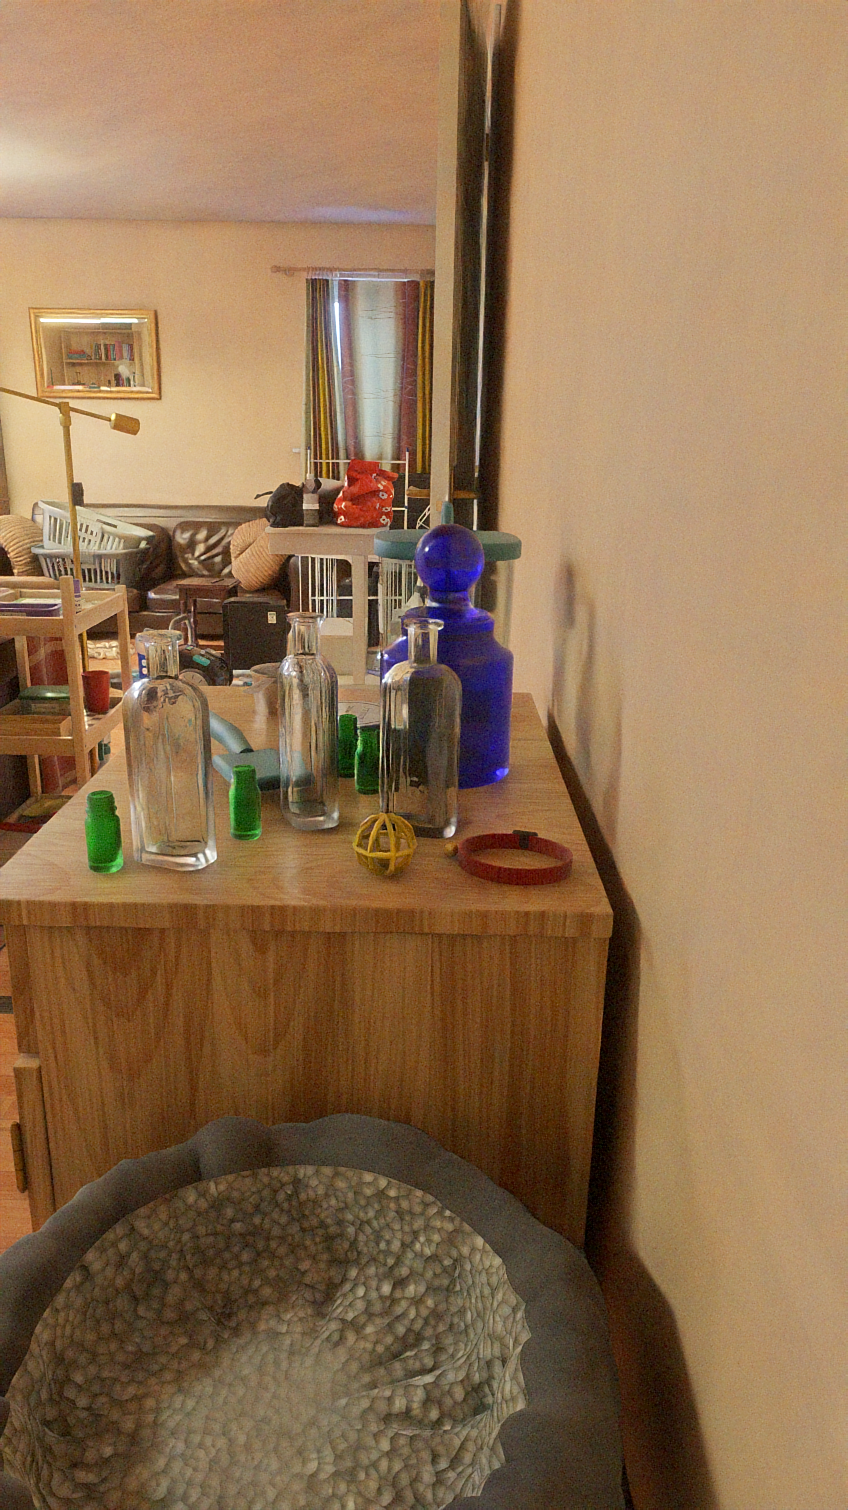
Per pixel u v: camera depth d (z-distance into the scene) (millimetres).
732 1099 431
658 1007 570
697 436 511
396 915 619
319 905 619
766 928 392
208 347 6188
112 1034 656
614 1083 696
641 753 630
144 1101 670
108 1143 681
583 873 671
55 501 5951
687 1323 495
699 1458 470
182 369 6227
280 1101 669
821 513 345
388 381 6137
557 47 1172
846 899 318
